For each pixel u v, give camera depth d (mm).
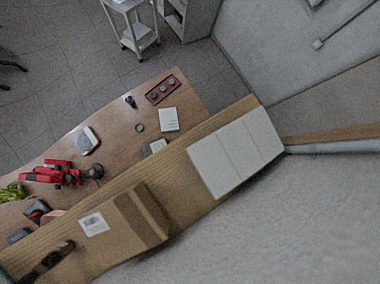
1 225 571
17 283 176
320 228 123
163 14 1620
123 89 1593
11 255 230
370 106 673
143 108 790
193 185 327
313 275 89
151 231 231
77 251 253
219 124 351
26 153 1265
